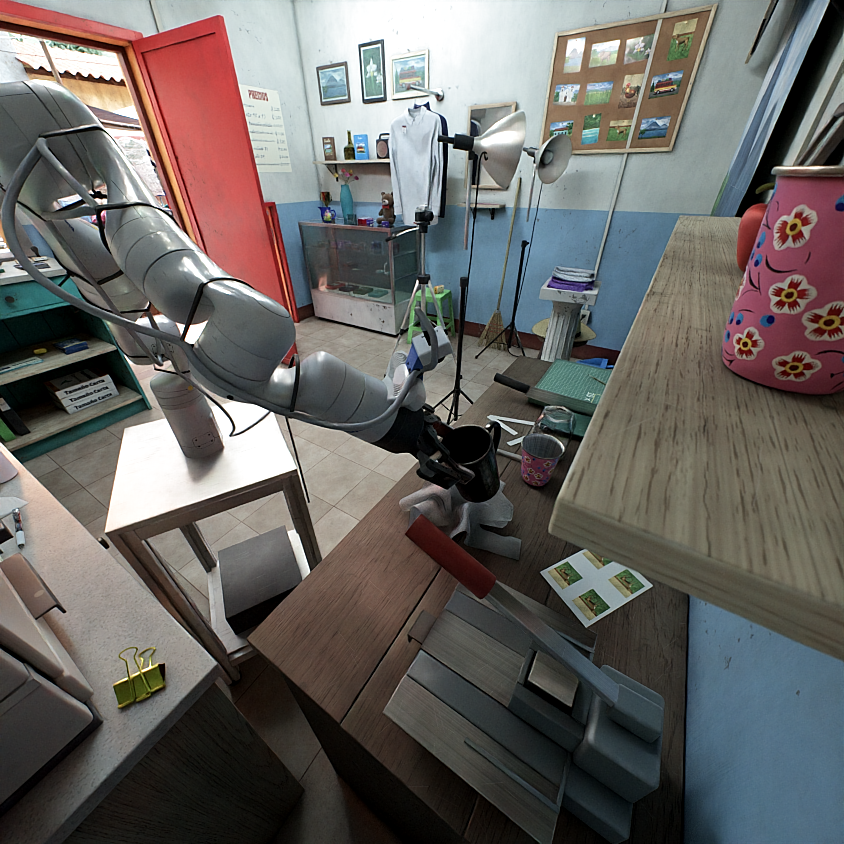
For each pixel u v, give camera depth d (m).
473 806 0.402
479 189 2.854
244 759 0.667
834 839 0.218
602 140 2.313
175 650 0.527
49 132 0.338
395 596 0.571
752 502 0.122
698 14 1.873
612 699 0.332
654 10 1.950
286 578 1.168
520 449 0.869
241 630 1.122
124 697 0.471
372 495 1.803
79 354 2.108
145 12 2.231
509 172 1.397
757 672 0.342
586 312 2.837
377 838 0.875
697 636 0.492
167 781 0.520
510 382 1.014
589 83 2.217
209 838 0.650
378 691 0.467
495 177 1.454
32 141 0.340
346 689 0.469
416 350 0.383
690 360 0.213
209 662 0.513
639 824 0.370
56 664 0.420
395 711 0.408
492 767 0.369
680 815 0.375
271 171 3.184
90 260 0.468
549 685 0.375
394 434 0.423
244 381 0.328
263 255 2.537
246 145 2.134
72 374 2.324
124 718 0.461
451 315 3.410
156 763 0.492
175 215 2.808
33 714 0.386
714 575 0.107
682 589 0.115
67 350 2.097
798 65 0.925
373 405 0.396
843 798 0.221
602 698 0.338
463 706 0.411
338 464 1.997
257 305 0.306
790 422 0.160
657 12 1.948
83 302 0.295
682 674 0.479
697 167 2.152
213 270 0.327
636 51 2.050
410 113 2.541
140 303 0.578
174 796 0.541
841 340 0.156
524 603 0.508
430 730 0.394
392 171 2.789
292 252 3.609
